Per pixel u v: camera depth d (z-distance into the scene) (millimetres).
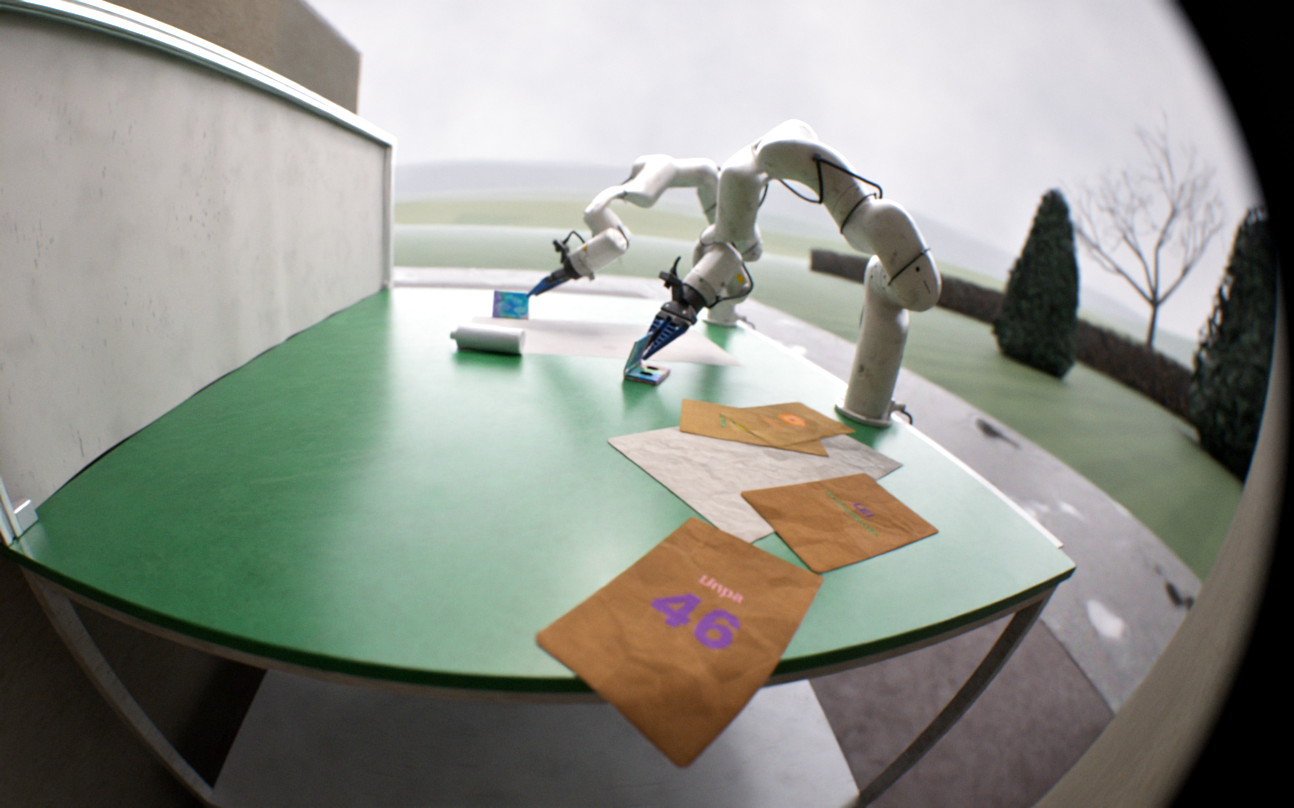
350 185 1358
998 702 758
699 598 351
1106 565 1068
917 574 349
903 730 817
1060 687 661
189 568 334
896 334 662
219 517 409
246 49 811
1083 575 1091
